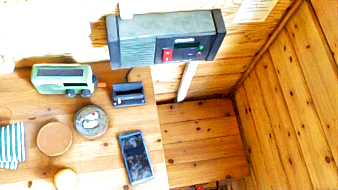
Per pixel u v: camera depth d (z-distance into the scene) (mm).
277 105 1089
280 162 1109
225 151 1351
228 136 1381
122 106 977
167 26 810
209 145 1354
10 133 879
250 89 1300
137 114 976
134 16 811
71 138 907
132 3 779
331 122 815
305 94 918
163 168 916
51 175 873
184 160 1315
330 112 815
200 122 1393
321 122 857
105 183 881
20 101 951
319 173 889
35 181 862
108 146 925
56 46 899
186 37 812
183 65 1165
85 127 927
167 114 1391
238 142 1374
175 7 820
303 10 887
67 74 890
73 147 912
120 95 953
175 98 1468
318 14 823
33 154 891
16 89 965
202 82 1340
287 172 1067
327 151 846
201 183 1289
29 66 999
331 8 772
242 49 1120
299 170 991
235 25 946
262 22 954
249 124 1348
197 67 1199
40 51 909
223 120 1409
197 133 1370
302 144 960
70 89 931
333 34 774
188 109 1412
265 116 1188
